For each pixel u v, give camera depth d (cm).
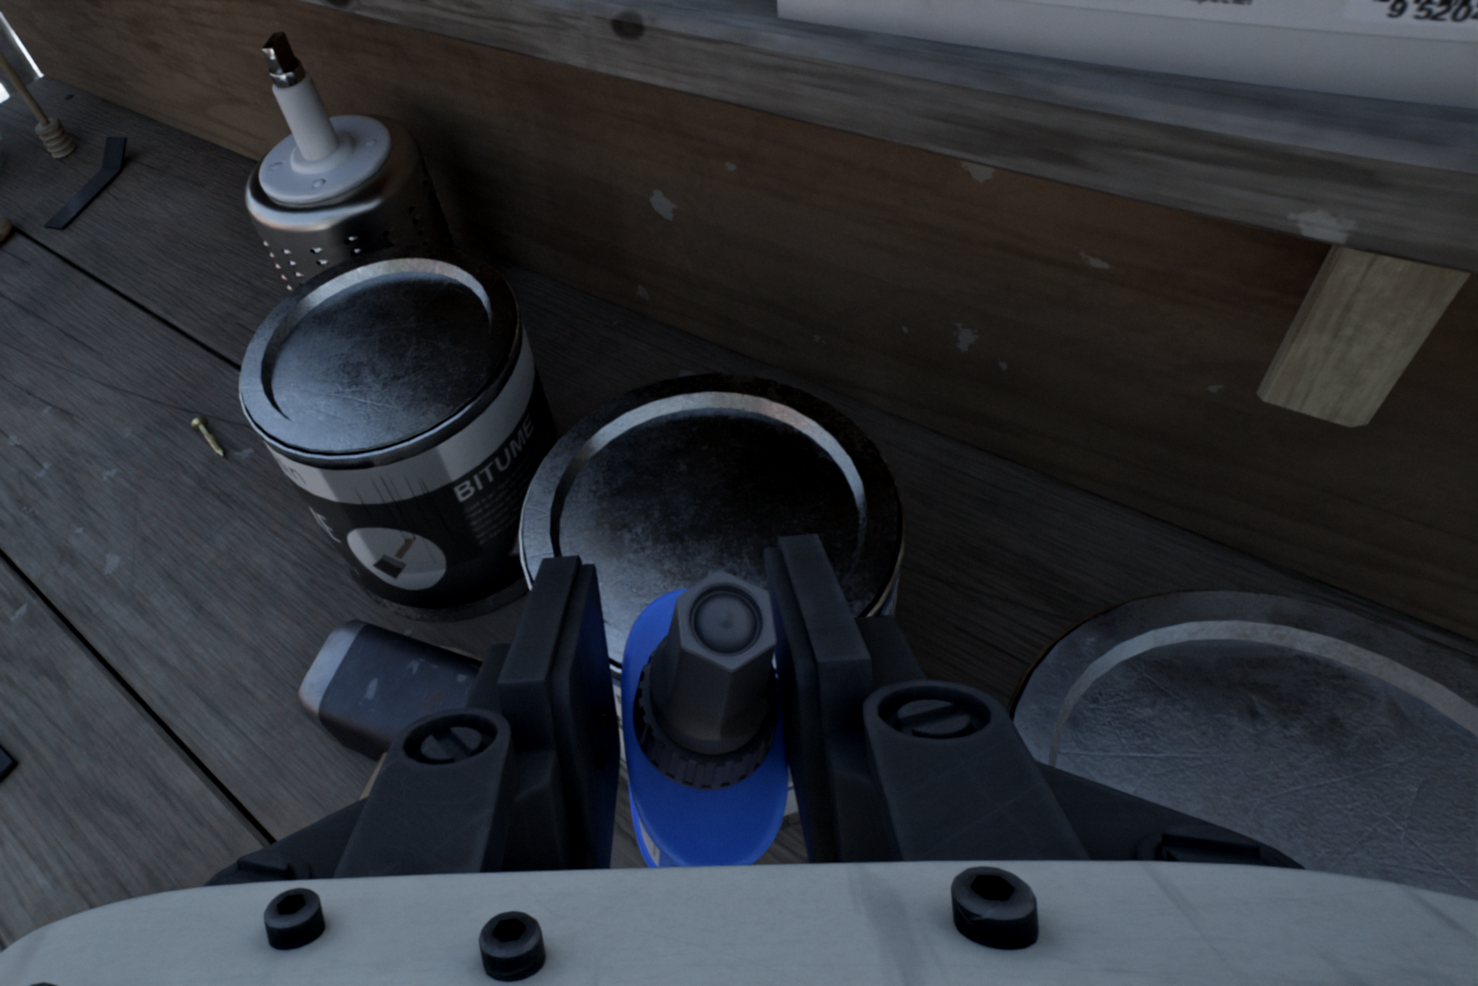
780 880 6.0
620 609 27.4
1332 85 14.7
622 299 50.9
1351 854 20.0
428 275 39.2
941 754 8.1
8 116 85.6
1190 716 22.2
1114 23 15.9
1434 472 28.8
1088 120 16.2
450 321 37.1
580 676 11.1
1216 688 22.5
